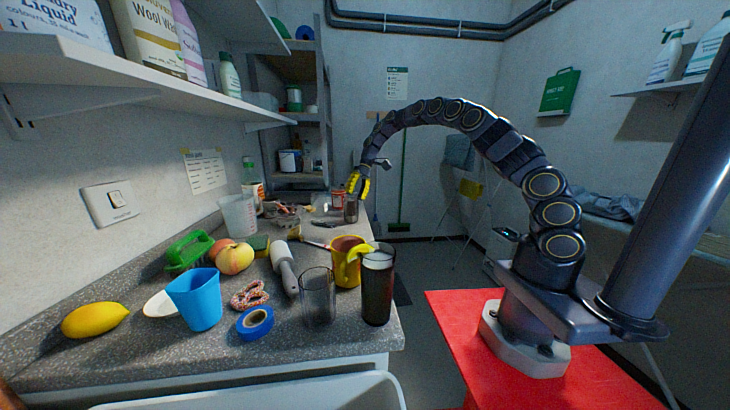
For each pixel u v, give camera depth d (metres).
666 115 0.969
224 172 0.851
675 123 0.943
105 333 0.357
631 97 1.085
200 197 0.707
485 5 1.806
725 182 0.222
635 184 1.078
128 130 0.475
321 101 1.177
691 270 0.910
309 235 0.725
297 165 1.349
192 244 0.585
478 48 1.910
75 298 0.360
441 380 1.072
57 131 0.356
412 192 2.301
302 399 0.330
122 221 0.457
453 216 2.470
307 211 0.951
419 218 2.421
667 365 0.985
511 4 1.825
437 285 1.768
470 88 2.017
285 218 0.772
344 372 0.366
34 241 0.326
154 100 0.425
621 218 0.924
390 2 1.714
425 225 2.462
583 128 1.304
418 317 1.449
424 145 2.144
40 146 0.335
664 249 0.257
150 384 0.319
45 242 0.338
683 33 0.858
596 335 0.298
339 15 1.671
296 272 0.526
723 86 0.212
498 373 0.399
